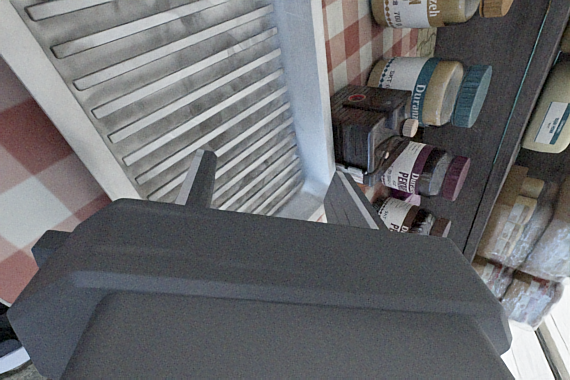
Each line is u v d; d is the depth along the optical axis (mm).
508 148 530
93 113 158
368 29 368
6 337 618
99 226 61
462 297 66
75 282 51
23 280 172
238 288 56
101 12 157
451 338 59
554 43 407
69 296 53
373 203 585
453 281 70
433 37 2599
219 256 61
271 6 224
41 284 56
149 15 164
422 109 364
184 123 201
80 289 52
